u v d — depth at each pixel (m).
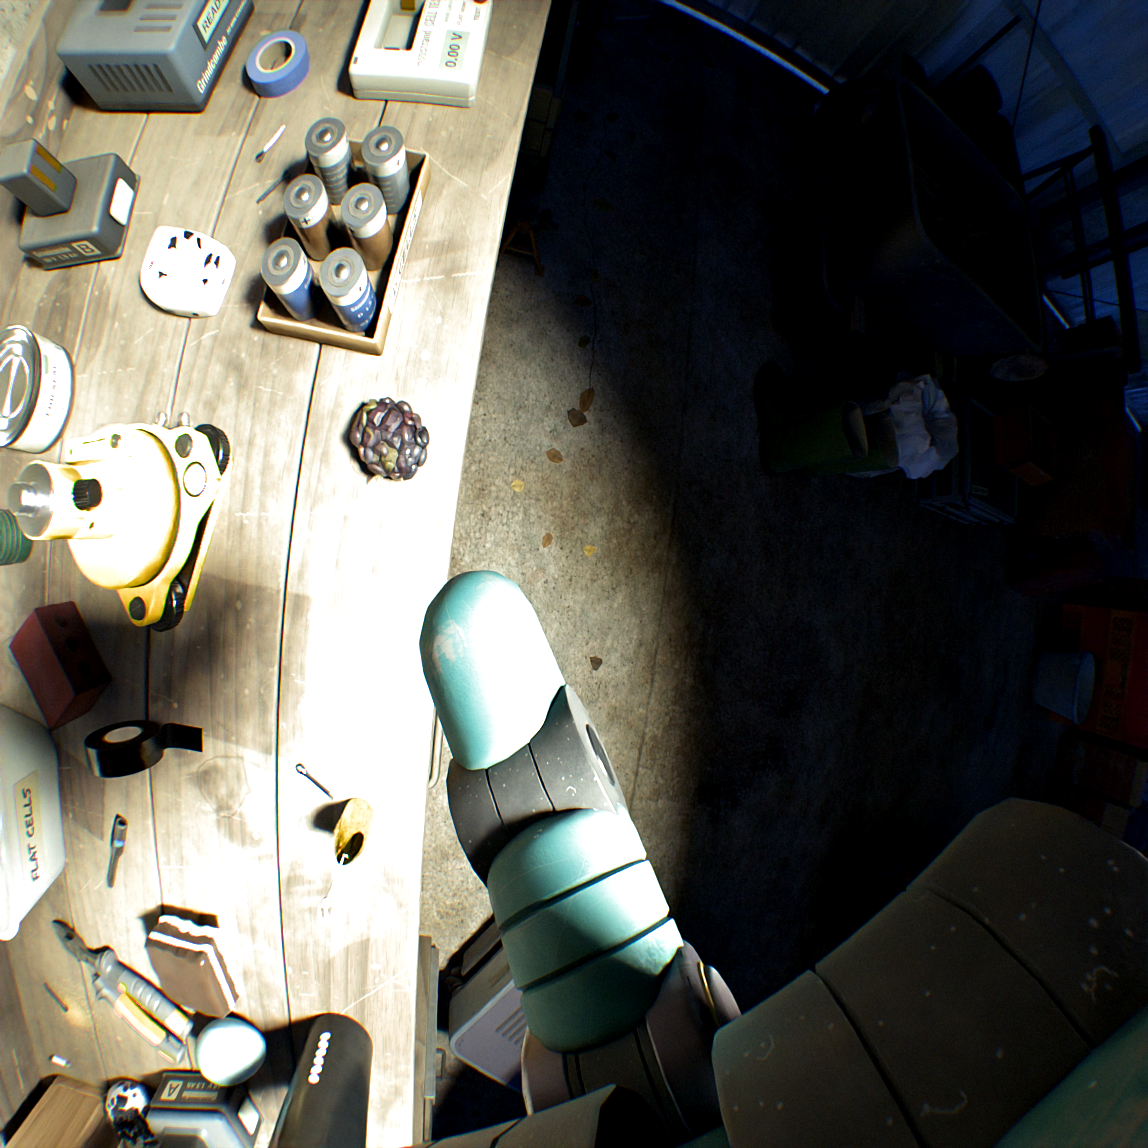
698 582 1.273
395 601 0.352
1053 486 1.392
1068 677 1.519
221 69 0.289
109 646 0.297
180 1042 0.292
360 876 0.348
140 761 0.262
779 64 1.322
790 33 1.225
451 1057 1.161
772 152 1.311
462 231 0.353
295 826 0.336
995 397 1.411
